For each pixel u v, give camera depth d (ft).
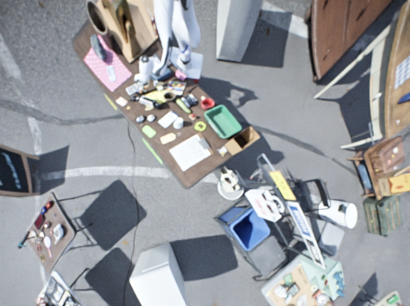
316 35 6.265
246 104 7.112
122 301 8.426
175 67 4.226
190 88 4.570
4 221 6.417
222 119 4.988
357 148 8.435
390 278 12.155
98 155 6.775
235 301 9.286
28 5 5.216
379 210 8.254
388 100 5.535
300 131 7.739
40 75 5.462
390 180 7.208
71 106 5.777
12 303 7.437
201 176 5.341
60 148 6.180
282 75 6.788
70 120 5.922
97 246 7.675
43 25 5.288
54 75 5.495
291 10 6.277
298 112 7.445
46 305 5.256
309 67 6.878
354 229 9.725
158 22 2.834
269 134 7.616
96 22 3.620
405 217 10.555
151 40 3.901
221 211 8.141
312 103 7.369
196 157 5.179
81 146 6.461
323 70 6.518
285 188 3.748
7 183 5.057
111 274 8.053
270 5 6.110
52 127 5.846
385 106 5.625
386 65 5.391
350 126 8.009
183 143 5.029
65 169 6.557
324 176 8.496
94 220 7.405
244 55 6.317
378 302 8.971
